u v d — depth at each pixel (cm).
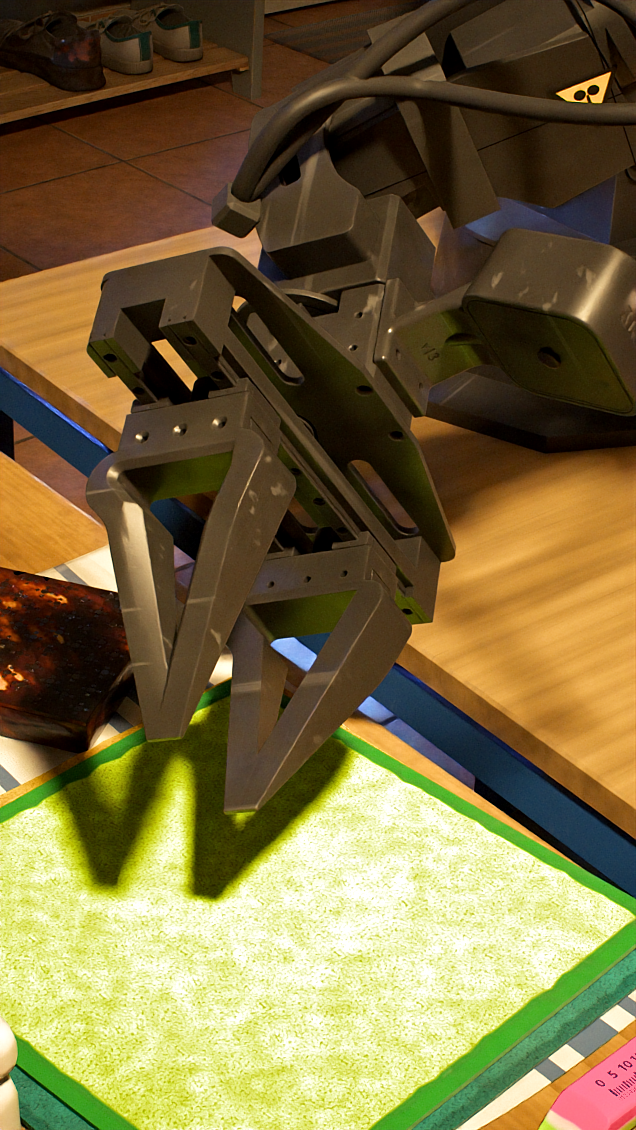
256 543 54.0
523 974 58.8
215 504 53.4
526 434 99.8
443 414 101.7
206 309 53.7
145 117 333.8
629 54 62.3
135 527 54.7
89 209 299.5
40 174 310.6
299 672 72.6
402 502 62.6
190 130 329.3
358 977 58.5
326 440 60.4
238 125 332.2
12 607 72.4
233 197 61.2
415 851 63.3
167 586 54.9
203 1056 55.2
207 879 61.7
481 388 103.2
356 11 390.0
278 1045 56.0
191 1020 56.5
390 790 65.8
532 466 98.6
